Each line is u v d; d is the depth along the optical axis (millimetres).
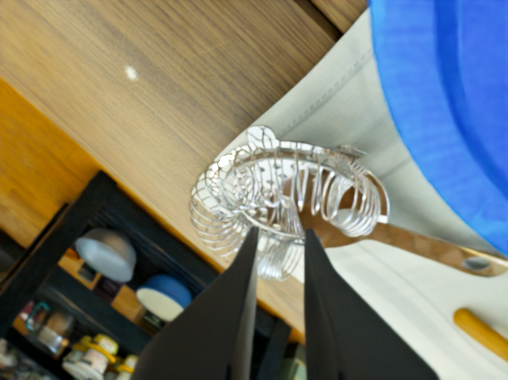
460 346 257
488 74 56
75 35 228
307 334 143
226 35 193
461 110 64
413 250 210
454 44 59
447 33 58
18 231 2586
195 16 193
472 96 59
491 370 260
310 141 207
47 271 1525
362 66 174
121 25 212
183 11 194
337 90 185
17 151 2021
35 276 1494
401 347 102
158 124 243
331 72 181
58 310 1559
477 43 55
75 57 238
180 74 216
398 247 211
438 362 274
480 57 56
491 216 69
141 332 1616
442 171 68
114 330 1565
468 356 260
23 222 2475
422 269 229
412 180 197
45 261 1536
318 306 125
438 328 254
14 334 2442
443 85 62
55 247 1578
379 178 205
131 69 227
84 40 228
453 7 56
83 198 1722
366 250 237
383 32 59
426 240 202
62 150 1859
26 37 244
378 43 60
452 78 61
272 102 204
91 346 1543
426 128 65
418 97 62
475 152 67
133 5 202
